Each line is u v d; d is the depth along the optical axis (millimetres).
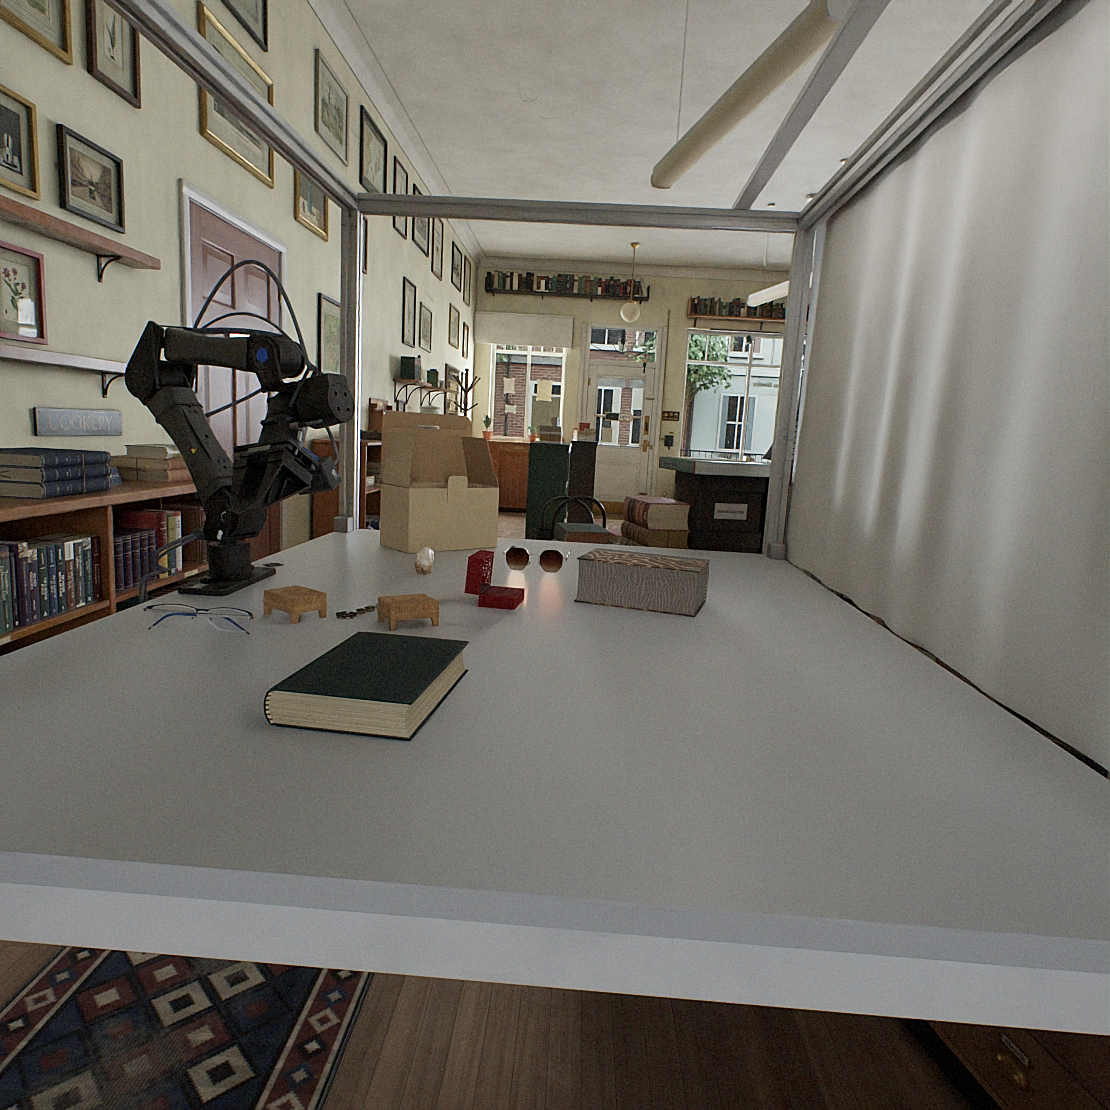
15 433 2163
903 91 4971
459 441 1773
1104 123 734
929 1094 1400
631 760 643
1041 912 461
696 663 932
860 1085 1411
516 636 1007
